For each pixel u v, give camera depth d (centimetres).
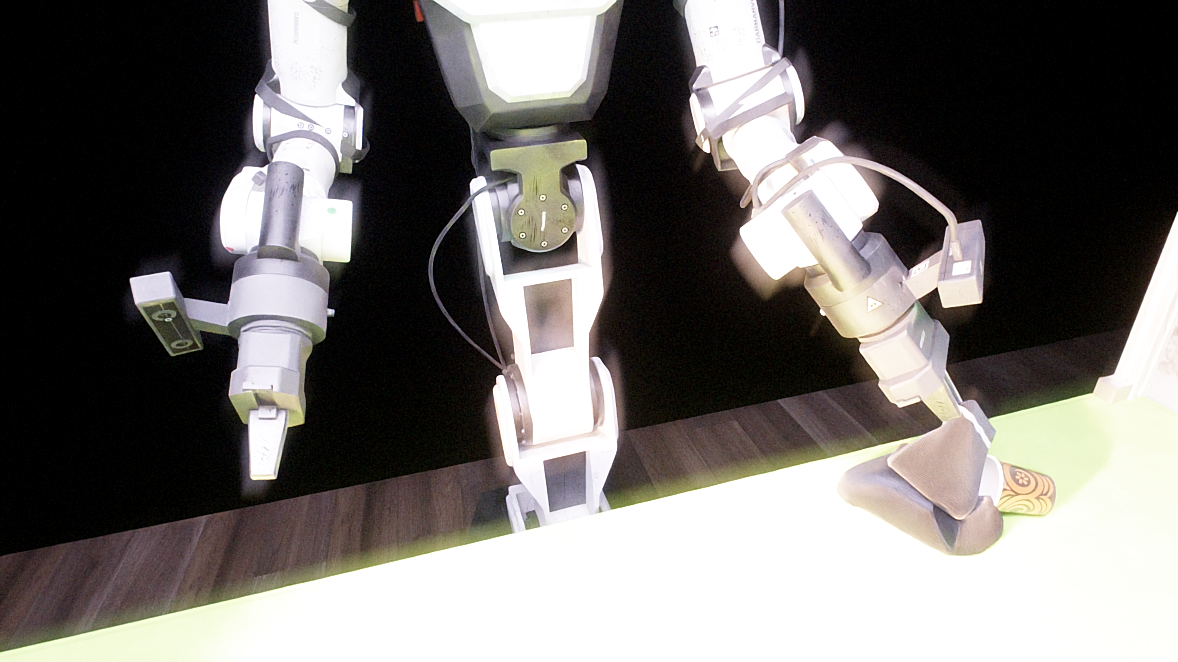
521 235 88.4
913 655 54.0
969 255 55.2
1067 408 83.3
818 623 57.3
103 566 163.9
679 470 185.0
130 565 163.7
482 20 68.4
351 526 172.2
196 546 168.6
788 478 74.6
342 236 64.0
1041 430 79.6
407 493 182.8
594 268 92.9
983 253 58.5
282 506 180.8
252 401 54.7
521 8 68.1
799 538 66.4
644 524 69.5
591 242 91.7
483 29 69.2
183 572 160.7
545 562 65.5
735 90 77.8
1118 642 53.7
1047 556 62.3
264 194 59.4
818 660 54.1
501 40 70.4
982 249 58.3
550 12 69.5
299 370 57.3
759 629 57.1
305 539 168.8
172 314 54.8
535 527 120.7
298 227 59.4
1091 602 57.3
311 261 61.0
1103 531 64.6
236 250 62.5
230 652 58.0
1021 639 54.6
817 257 57.6
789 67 77.0
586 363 99.7
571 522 70.4
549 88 75.0
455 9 66.8
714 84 81.6
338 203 64.9
